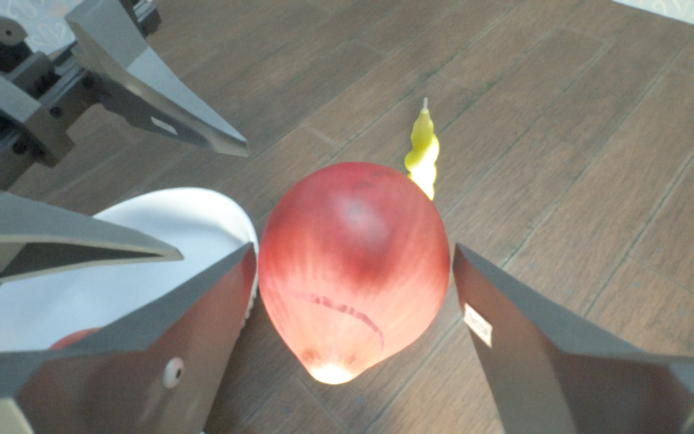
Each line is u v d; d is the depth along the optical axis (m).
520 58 0.479
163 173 0.435
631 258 0.322
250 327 0.324
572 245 0.334
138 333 0.076
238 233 0.350
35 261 0.146
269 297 0.115
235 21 0.602
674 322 0.290
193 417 0.090
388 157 0.412
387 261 0.105
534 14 0.527
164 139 0.467
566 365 0.070
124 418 0.067
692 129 0.389
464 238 0.349
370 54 0.517
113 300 0.344
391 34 0.537
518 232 0.346
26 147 0.148
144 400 0.072
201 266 0.354
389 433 0.270
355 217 0.107
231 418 0.287
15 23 0.141
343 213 0.108
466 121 0.429
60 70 0.159
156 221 0.364
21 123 0.137
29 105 0.138
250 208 0.394
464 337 0.301
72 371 0.055
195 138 0.169
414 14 0.559
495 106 0.437
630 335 0.289
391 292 0.105
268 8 0.613
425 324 0.120
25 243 0.153
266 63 0.531
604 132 0.399
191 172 0.431
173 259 0.136
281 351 0.310
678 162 0.369
